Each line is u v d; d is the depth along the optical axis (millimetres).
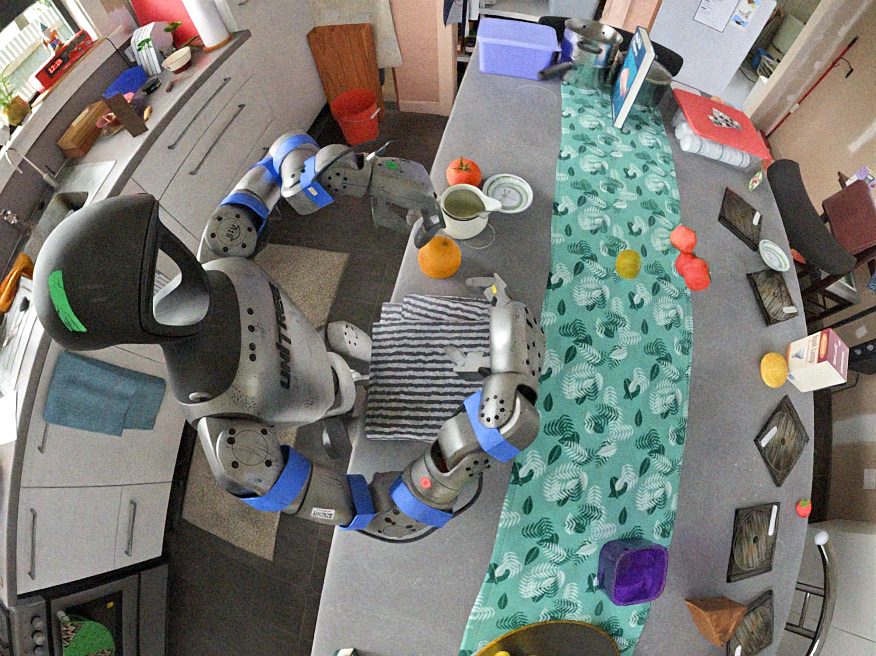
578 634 364
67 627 393
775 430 452
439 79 1711
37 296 128
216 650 943
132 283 156
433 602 398
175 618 980
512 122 707
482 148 675
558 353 525
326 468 343
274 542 1169
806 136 1558
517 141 684
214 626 994
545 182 643
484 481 462
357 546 428
